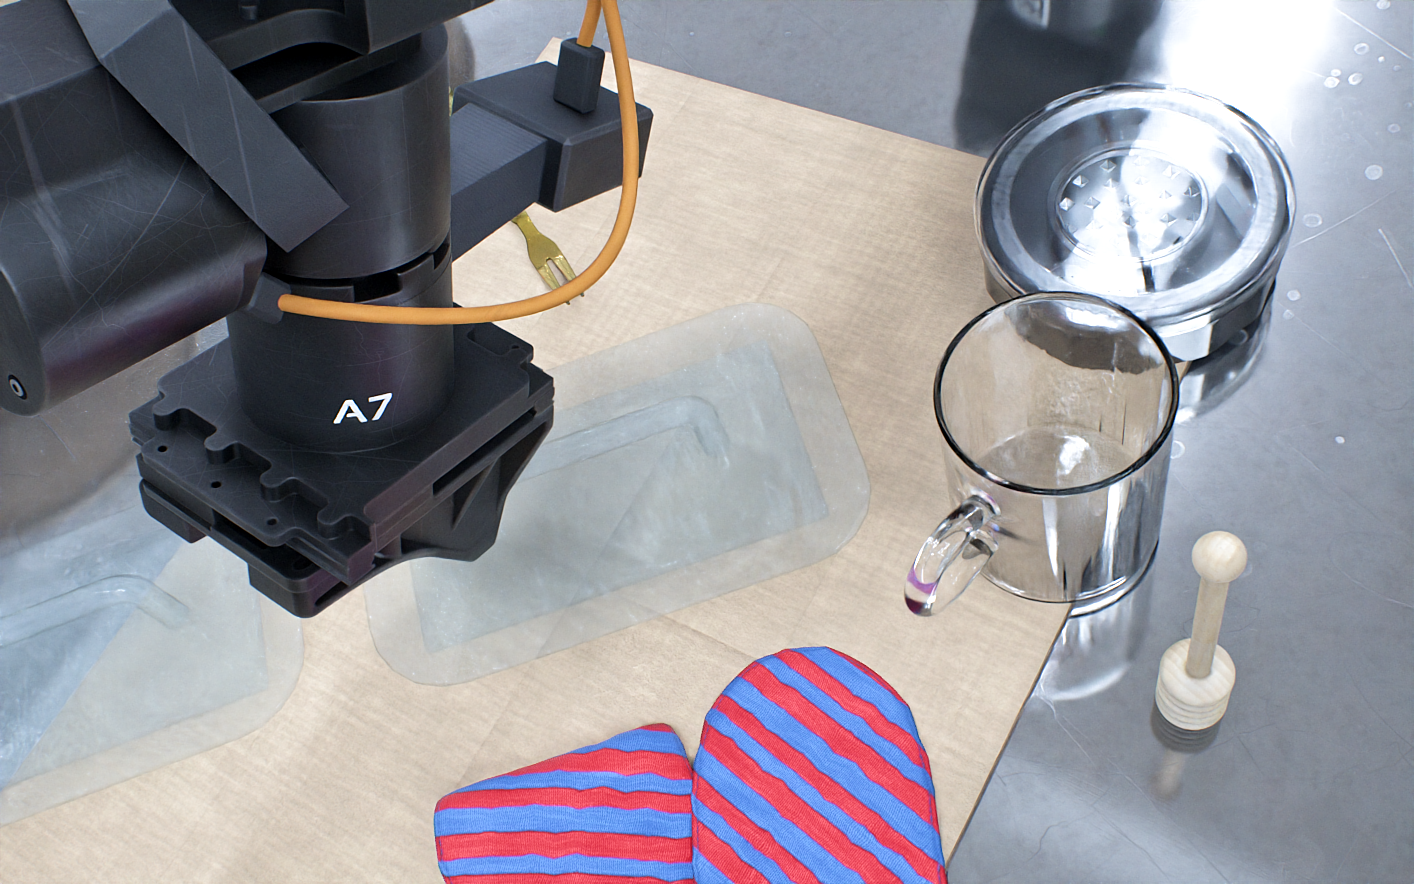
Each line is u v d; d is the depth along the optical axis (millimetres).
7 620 532
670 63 595
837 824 423
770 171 550
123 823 477
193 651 503
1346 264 483
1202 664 390
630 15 613
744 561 474
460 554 463
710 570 475
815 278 522
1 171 254
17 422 578
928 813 419
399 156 316
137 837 473
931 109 553
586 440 510
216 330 578
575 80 397
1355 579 432
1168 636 436
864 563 464
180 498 372
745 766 438
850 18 585
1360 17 530
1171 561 447
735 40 593
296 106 298
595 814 430
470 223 380
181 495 371
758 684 450
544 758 456
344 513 353
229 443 366
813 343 509
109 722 497
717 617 466
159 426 374
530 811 433
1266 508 448
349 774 468
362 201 318
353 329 341
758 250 533
